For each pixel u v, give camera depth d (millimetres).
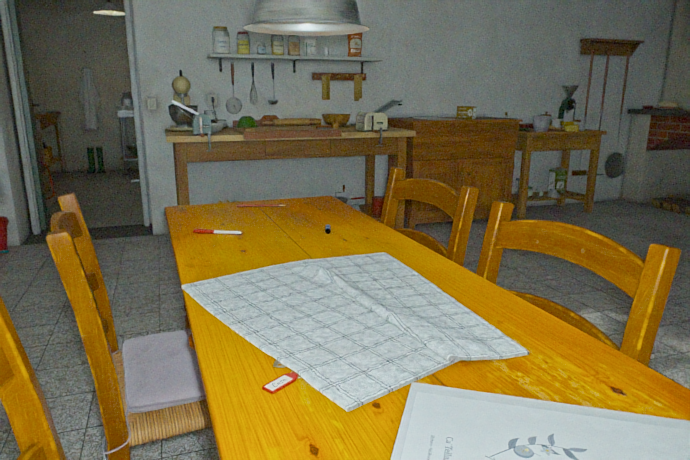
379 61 4619
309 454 553
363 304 919
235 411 627
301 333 821
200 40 4120
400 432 558
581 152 5446
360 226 1490
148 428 1118
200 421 1153
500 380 696
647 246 4086
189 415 1158
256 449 561
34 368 2263
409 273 1093
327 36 4424
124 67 7692
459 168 4535
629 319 907
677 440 546
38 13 7185
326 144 3874
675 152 5659
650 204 5622
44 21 7243
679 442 543
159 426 1123
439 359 742
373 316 884
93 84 7582
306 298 960
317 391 670
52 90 7470
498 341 796
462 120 4402
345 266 1136
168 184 4302
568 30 5152
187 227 1474
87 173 7620
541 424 572
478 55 4910
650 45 5514
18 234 4050
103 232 4444
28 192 4282
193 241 1337
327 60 4398
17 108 4117
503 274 3449
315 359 736
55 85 7467
